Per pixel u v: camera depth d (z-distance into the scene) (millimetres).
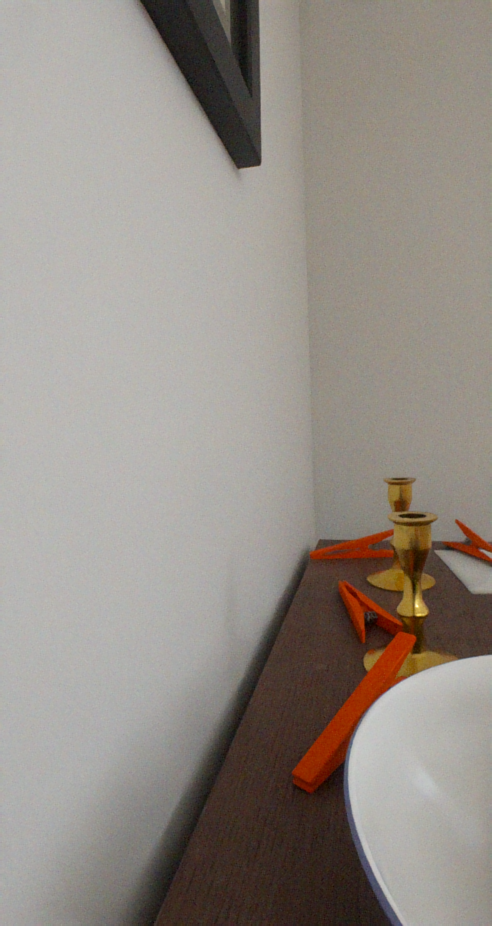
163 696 306
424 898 202
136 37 283
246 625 500
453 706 290
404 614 448
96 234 239
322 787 322
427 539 435
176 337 334
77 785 218
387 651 402
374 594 649
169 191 326
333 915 240
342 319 989
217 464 417
